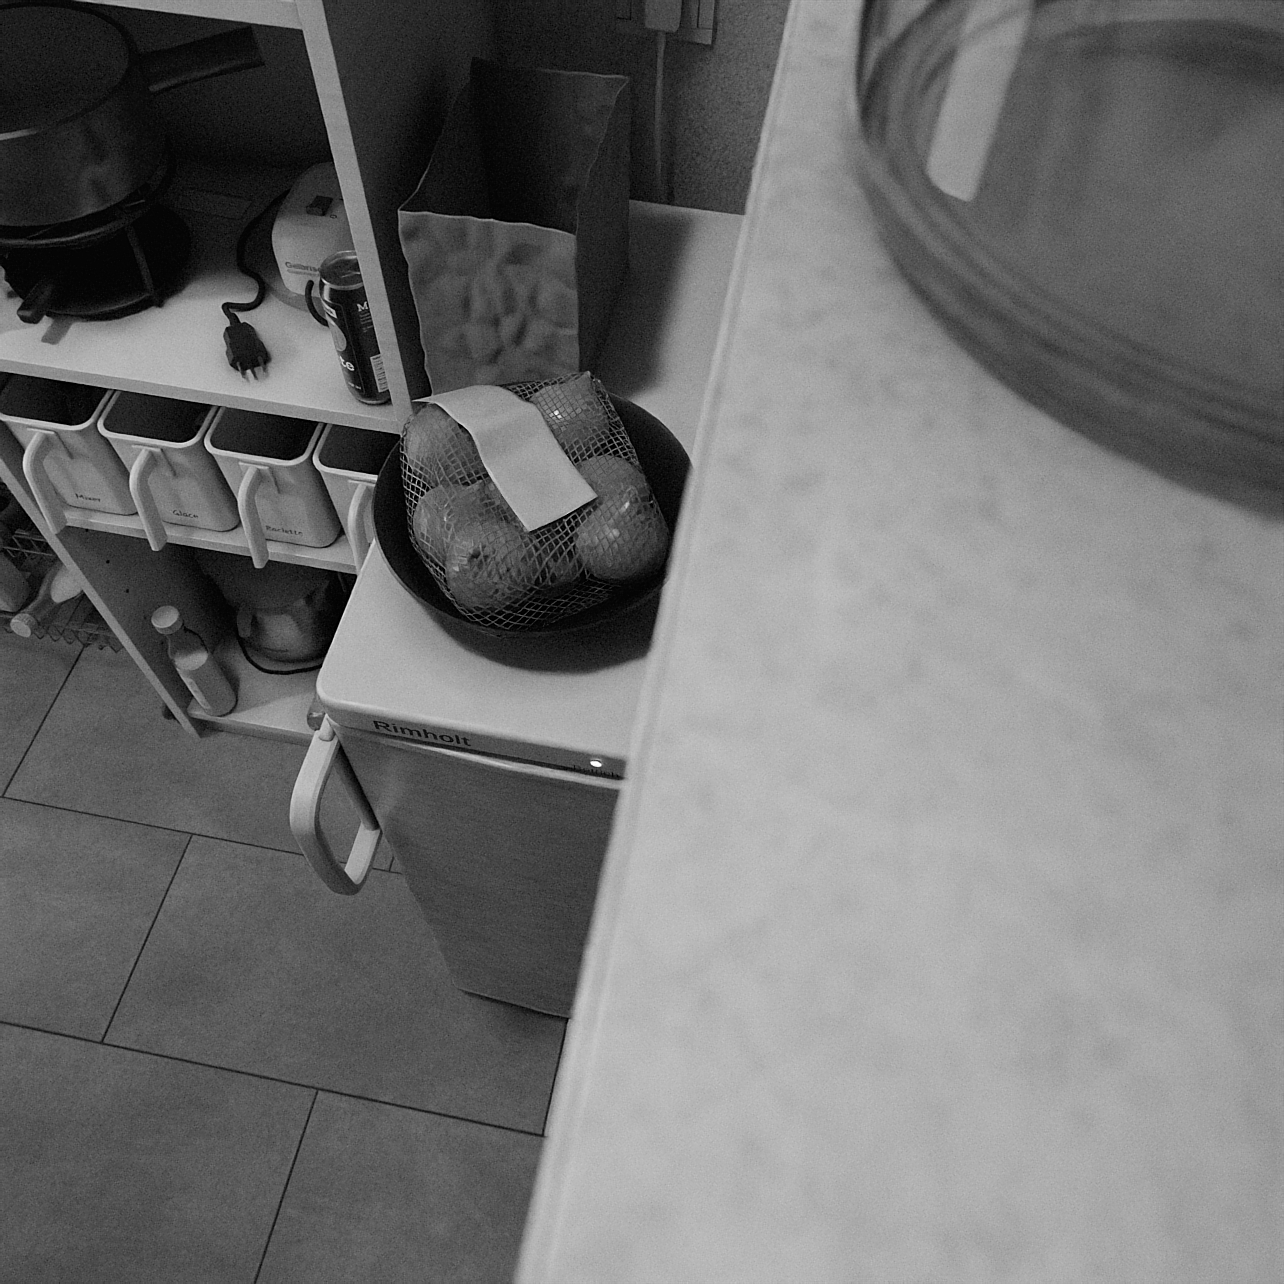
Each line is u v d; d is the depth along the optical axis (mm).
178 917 1521
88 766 1642
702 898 79
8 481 1157
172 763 1647
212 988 1471
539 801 821
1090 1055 74
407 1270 1300
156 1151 1363
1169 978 77
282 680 1637
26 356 998
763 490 100
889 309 113
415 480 816
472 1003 1468
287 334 1021
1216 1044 74
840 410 105
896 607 93
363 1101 1399
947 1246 67
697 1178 69
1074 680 90
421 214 756
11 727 1674
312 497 1115
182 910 1527
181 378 987
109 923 1515
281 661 1655
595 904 1003
